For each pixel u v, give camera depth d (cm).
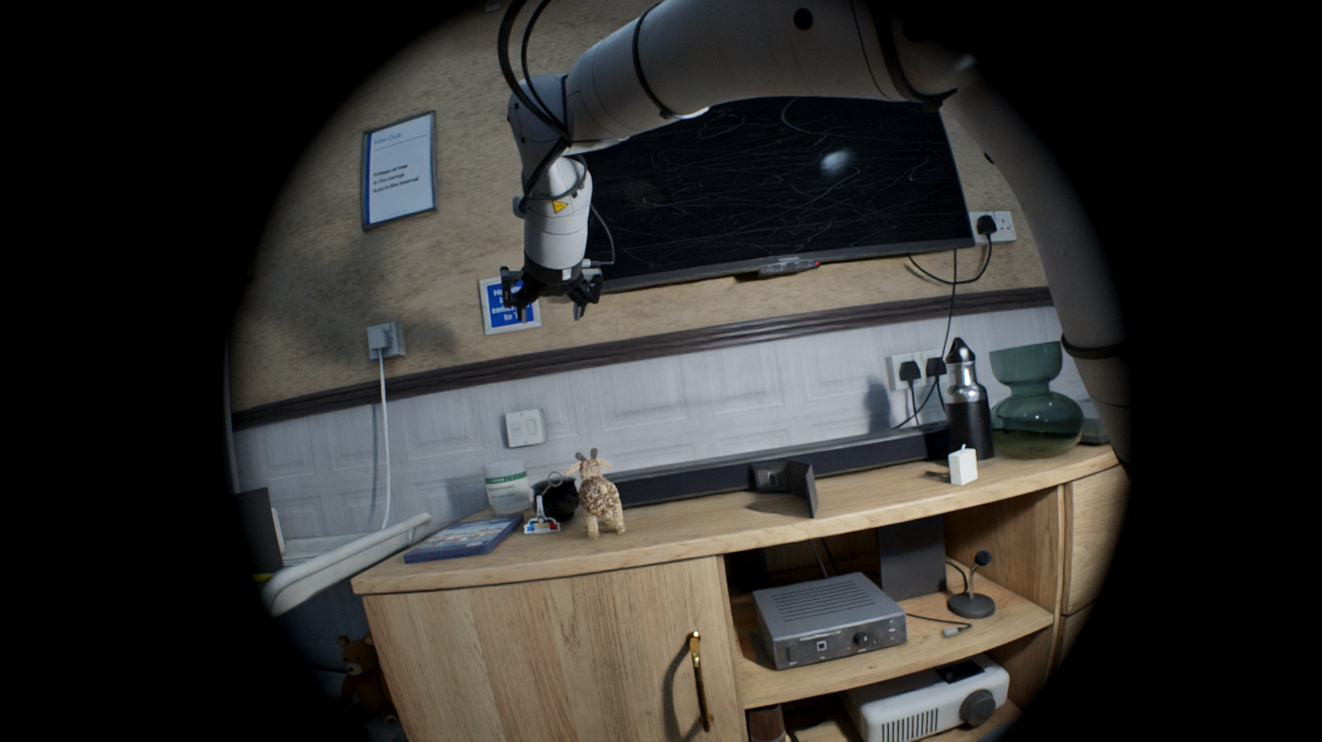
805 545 96.8
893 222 88.7
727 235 88.2
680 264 88.2
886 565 72.5
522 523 74.6
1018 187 16.6
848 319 99.1
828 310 99.2
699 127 88.0
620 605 52.0
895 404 101.6
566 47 99.8
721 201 88.2
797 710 78.0
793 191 88.3
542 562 51.7
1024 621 56.6
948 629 59.5
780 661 58.8
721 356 101.0
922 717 61.3
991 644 55.2
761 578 83.1
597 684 52.1
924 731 61.4
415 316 99.9
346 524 100.0
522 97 23.4
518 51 99.6
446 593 51.7
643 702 52.2
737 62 16.5
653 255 88.1
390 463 100.1
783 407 101.3
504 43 17.4
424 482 100.3
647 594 52.1
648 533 57.5
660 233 88.0
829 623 60.4
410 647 51.7
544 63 99.8
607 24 99.9
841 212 88.5
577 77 26.1
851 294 101.3
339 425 99.8
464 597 51.8
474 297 100.1
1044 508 57.9
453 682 51.8
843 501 58.3
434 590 52.2
